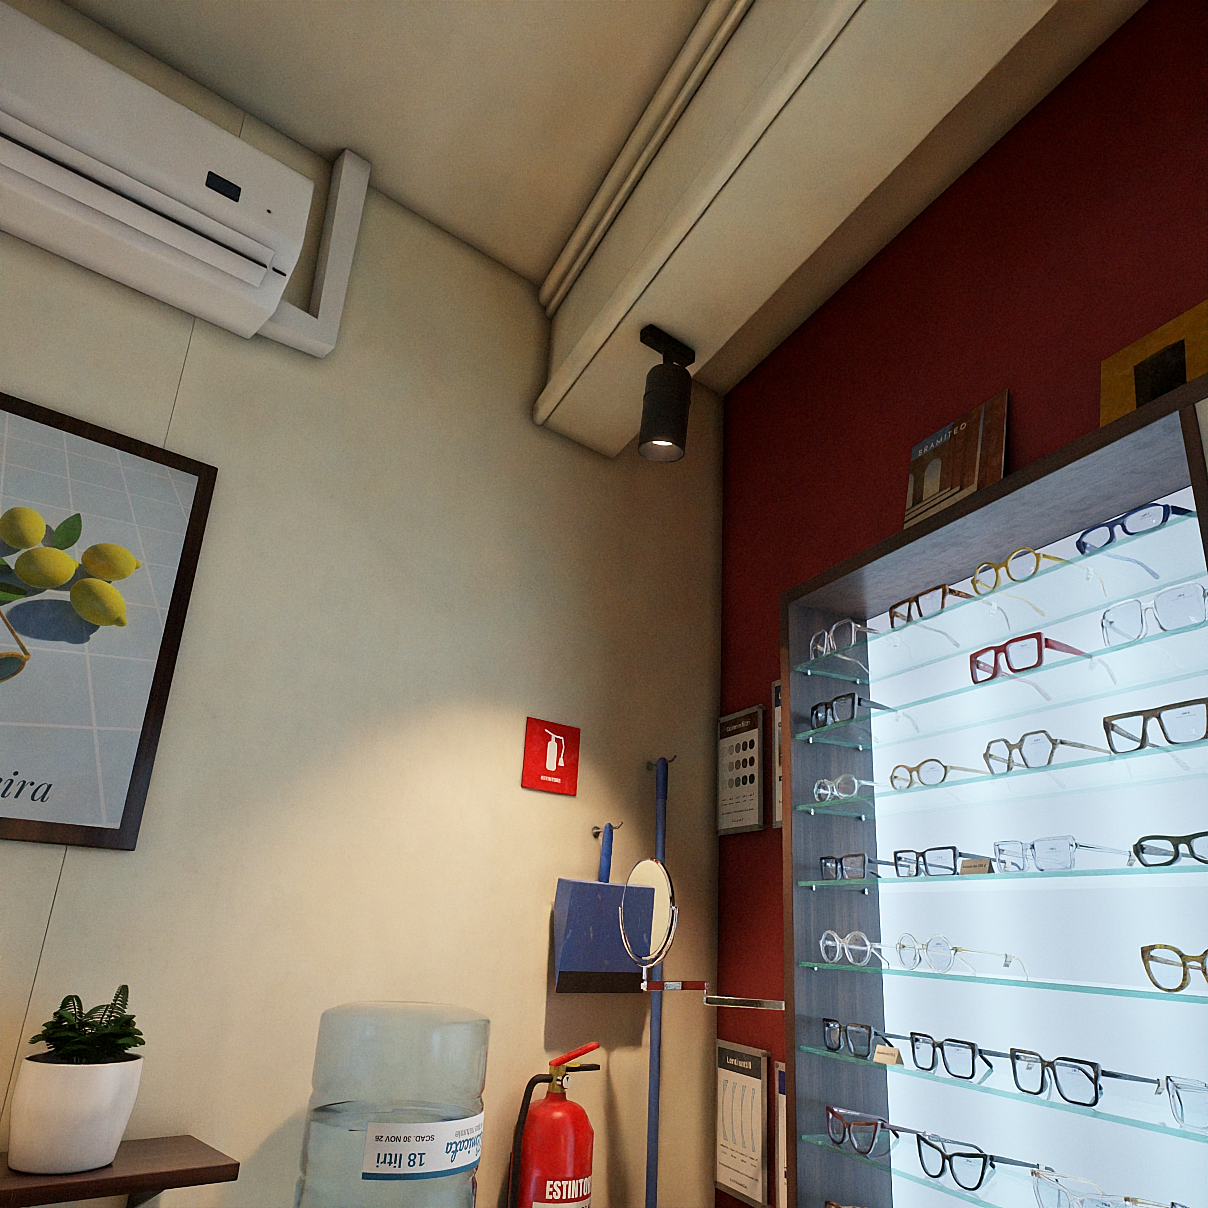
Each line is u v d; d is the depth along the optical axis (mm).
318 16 1666
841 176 1462
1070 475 1278
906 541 1529
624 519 2357
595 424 2218
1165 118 1483
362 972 1642
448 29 1677
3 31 1384
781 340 2494
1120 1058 1229
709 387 2725
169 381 1643
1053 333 1617
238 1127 1454
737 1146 1994
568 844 2010
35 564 1417
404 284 2047
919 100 1324
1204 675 1219
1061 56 1664
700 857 2272
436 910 1765
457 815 1841
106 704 1440
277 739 1632
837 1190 1511
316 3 1643
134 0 1656
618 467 2385
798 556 2233
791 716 1748
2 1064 1274
